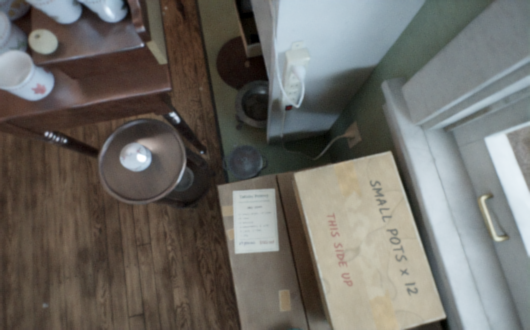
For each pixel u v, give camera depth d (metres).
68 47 0.509
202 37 1.447
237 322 1.171
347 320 0.519
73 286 1.187
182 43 1.455
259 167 1.171
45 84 0.564
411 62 0.584
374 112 0.794
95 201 1.268
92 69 0.572
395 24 0.560
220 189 0.675
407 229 0.558
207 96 1.392
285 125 1.074
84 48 0.509
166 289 1.193
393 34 0.595
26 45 0.599
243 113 1.180
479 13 0.406
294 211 0.668
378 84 0.740
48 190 1.274
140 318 1.166
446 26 0.471
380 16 0.525
